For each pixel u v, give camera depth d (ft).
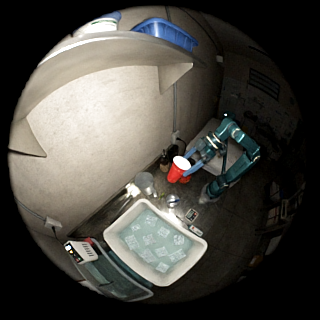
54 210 0.617
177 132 2.400
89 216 1.272
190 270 1.530
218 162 2.398
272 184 2.536
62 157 0.695
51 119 0.429
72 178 0.889
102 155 1.194
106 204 1.529
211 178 2.098
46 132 0.424
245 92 4.653
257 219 2.216
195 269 1.515
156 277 0.467
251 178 4.299
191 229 1.299
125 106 1.118
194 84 2.144
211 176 2.139
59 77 0.180
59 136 0.589
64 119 0.569
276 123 3.176
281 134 2.968
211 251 2.084
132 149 1.633
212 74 2.882
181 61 0.715
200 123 4.285
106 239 0.859
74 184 0.936
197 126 4.075
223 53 2.984
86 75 0.501
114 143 1.277
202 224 1.367
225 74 4.964
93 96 0.718
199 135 3.417
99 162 1.197
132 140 1.534
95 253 0.540
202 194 1.730
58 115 0.487
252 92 4.009
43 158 0.455
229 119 0.675
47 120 0.388
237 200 3.620
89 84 0.597
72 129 0.701
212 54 1.959
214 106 5.675
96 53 0.200
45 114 0.337
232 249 1.703
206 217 1.455
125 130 1.326
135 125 1.428
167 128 2.190
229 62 3.616
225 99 5.986
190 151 1.181
